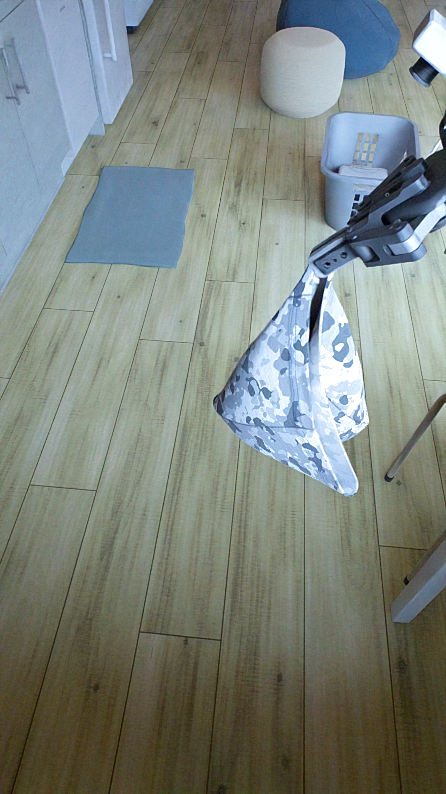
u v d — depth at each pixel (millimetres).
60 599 1253
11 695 1126
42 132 2050
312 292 460
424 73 313
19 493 1430
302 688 1135
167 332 1822
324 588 1269
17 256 2057
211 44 3575
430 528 1367
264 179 2464
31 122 1951
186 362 1734
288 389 517
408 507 1404
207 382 1680
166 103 2987
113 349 1771
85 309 1897
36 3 1923
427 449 1520
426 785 1029
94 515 1390
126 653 1179
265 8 4064
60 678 1147
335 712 1107
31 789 1025
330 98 2785
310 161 2571
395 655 1176
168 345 1783
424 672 1154
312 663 1166
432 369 1715
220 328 1835
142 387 1666
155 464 1488
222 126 2807
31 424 1576
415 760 1054
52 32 2044
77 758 1056
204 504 1410
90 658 1172
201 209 2305
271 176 2481
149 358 1745
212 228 2214
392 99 3021
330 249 411
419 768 1046
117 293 1952
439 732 1084
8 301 1924
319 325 449
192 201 2345
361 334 1816
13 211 1866
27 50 1879
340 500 1417
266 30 3751
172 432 1557
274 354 507
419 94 3064
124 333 1819
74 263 2065
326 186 2076
